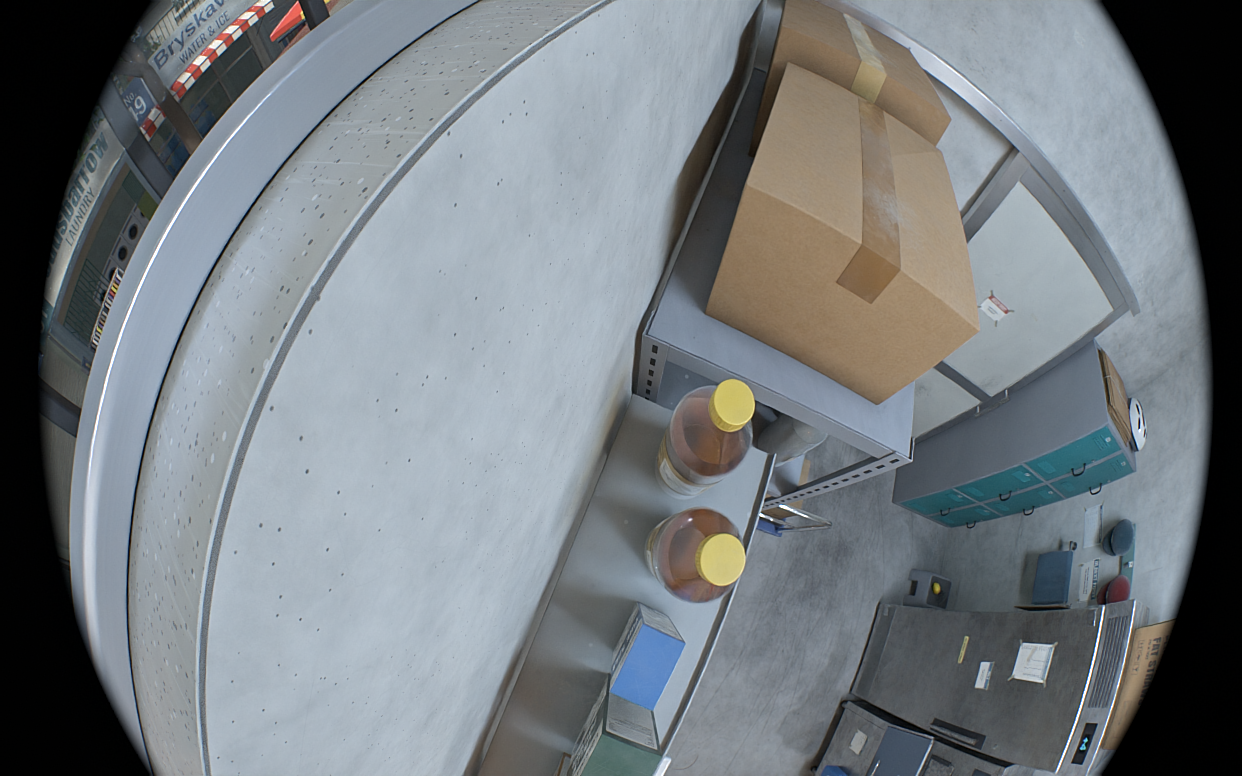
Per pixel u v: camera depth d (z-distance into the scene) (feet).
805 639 6.243
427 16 0.327
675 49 0.723
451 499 0.523
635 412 1.990
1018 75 1.167
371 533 0.343
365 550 0.336
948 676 3.345
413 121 0.257
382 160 0.238
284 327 0.185
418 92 0.279
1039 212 1.891
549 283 0.621
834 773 4.031
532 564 1.226
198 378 0.171
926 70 1.794
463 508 0.573
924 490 6.037
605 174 0.666
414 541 0.442
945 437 5.828
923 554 6.677
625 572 1.716
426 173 0.268
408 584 0.447
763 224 1.103
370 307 0.266
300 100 0.231
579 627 1.619
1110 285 1.411
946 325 0.953
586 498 1.990
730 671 6.094
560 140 0.461
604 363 1.272
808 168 1.054
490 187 0.366
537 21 0.336
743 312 1.529
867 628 6.204
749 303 1.462
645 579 1.705
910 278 0.922
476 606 0.771
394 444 0.355
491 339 0.499
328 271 0.208
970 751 2.154
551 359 0.764
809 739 5.380
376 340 0.286
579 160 0.541
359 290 0.247
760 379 1.575
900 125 1.277
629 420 1.975
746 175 2.027
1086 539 2.299
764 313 1.465
